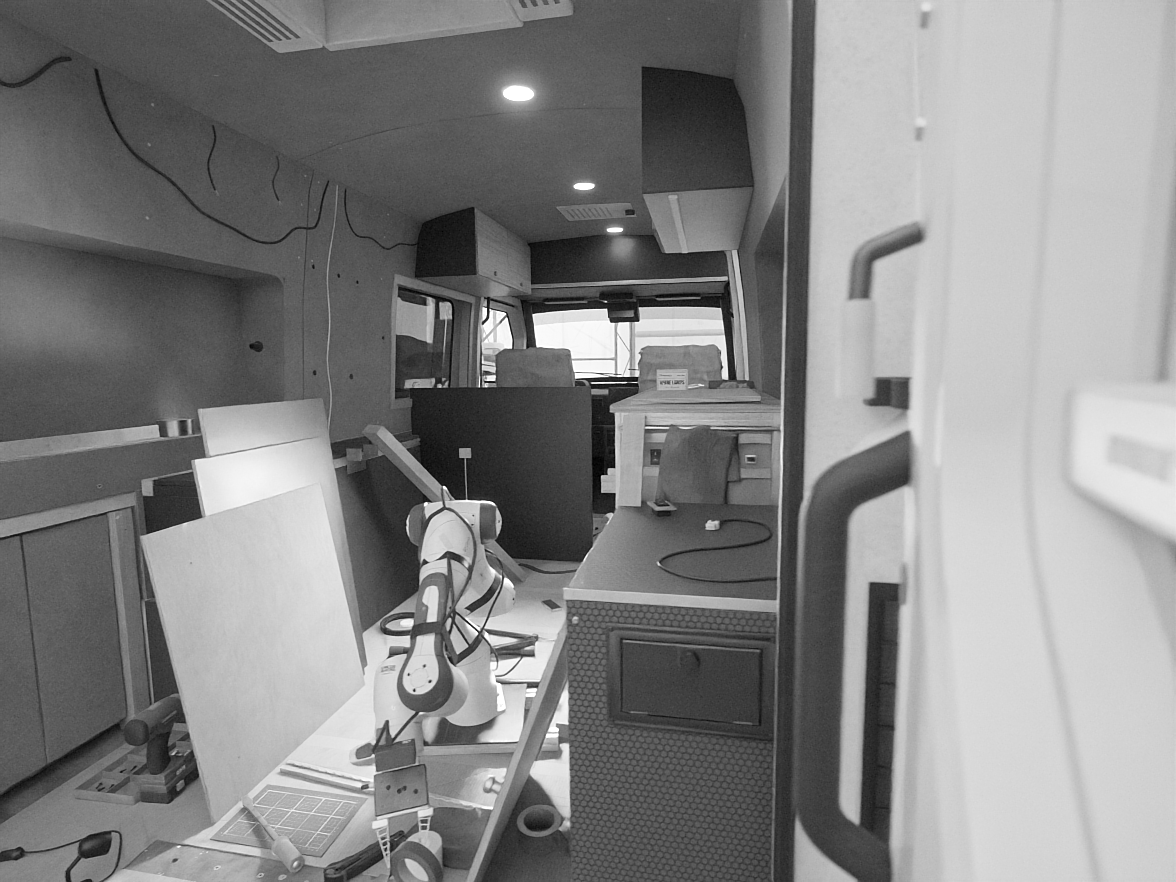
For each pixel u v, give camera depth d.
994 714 0.238
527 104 1.972
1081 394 0.232
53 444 1.568
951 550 0.285
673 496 1.418
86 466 1.590
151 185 1.692
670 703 0.852
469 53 1.650
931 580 0.298
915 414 0.343
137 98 1.609
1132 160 0.230
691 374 4.054
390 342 3.047
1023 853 0.209
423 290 3.600
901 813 0.351
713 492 1.412
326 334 2.537
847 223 0.639
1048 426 0.259
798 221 0.631
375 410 2.956
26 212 1.402
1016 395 0.276
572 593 0.867
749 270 2.152
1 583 1.426
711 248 2.517
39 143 1.408
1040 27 0.256
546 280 4.044
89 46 1.436
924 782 0.279
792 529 0.666
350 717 1.803
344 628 1.933
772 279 1.924
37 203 1.422
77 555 1.597
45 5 1.295
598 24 1.480
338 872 1.222
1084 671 0.219
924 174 0.336
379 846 1.291
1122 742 0.201
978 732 0.238
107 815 1.417
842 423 0.662
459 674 1.191
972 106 0.276
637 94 1.847
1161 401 0.177
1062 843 0.205
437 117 2.060
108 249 1.704
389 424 3.097
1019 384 0.275
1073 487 0.241
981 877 0.212
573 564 3.170
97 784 1.518
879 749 0.634
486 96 1.916
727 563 0.970
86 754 1.650
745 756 0.845
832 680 0.380
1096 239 0.241
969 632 0.261
